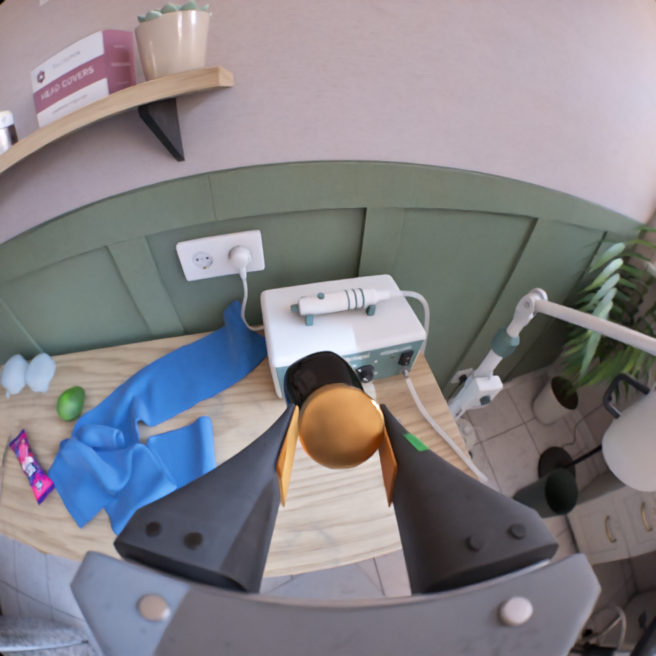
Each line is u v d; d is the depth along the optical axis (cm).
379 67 29.5
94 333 53.1
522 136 39.7
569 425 122.4
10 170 21.0
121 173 32.0
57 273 39.2
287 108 32.6
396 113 35.7
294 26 23.0
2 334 41.8
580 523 74.1
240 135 34.1
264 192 41.2
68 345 52.9
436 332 83.5
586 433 114.5
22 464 27.8
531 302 41.5
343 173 41.6
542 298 42.1
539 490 81.5
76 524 26.9
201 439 39.6
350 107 34.1
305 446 9.4
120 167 31.3
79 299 45.4
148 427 41.8
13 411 36.9
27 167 22.8
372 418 9.7
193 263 46.9
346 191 44.2
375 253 55.5
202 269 47.9
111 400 43.6
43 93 12.7
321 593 75.6
